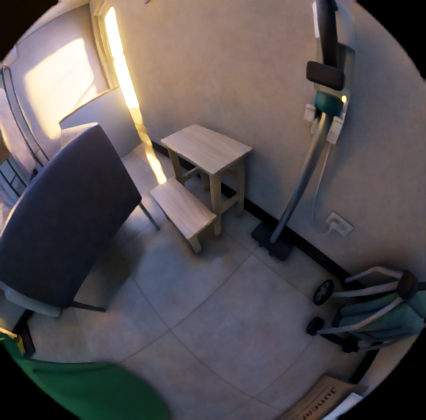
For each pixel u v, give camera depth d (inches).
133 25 17.77
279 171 23.45
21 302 10.23
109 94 43.29
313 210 22.03
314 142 11.78
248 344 19.86
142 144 67.39
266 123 19.57
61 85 38.24
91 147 15.65
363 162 11.20
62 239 14.31
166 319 24.36
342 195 16.06
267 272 28.35
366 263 15.92
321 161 16.34
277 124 18.31
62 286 14.23
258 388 12.71
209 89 22.41
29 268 8.94
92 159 16.34
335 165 14.87
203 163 20.80
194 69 20.95
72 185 14.58
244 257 31.09
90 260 19.62
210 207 40.11
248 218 36.83
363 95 6.88
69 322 21.00
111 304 26.02
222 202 40.68
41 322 17.46
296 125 16.19
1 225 7.61
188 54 18.91
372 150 9.43
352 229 16.74
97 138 16.03
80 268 17.74
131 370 16.02
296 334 19.07
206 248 33.39
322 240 23.50
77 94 49.53
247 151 21.65
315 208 21.46
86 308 19.58
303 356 15.37
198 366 17.73
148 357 18.75
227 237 34.46
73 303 17.12
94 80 51.80
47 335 15.23
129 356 18.39
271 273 28.07
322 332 14.08
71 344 16.67
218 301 26.09
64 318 21.36
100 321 23.01
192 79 23.09
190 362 18.36
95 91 56.73
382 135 7.38
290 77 12.22
